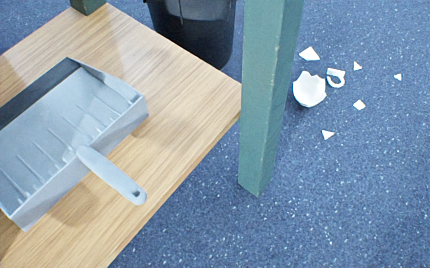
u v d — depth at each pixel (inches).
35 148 23.32
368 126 34.71
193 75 26.51
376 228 29.41
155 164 22.60
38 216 20.69
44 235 20.39
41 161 22.80
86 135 23.70
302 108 36.09
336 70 37.78
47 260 19.64
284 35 18.08
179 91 25.73
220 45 36.23
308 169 32.43
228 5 33.08
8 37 42.90
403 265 27.79
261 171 27.67
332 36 41.40
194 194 31.43
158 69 26.92
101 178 20.23
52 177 20.16
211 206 30.80
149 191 21.63
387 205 30.43
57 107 25.04
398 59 39.22
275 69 19.43
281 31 17.55
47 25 29.86
